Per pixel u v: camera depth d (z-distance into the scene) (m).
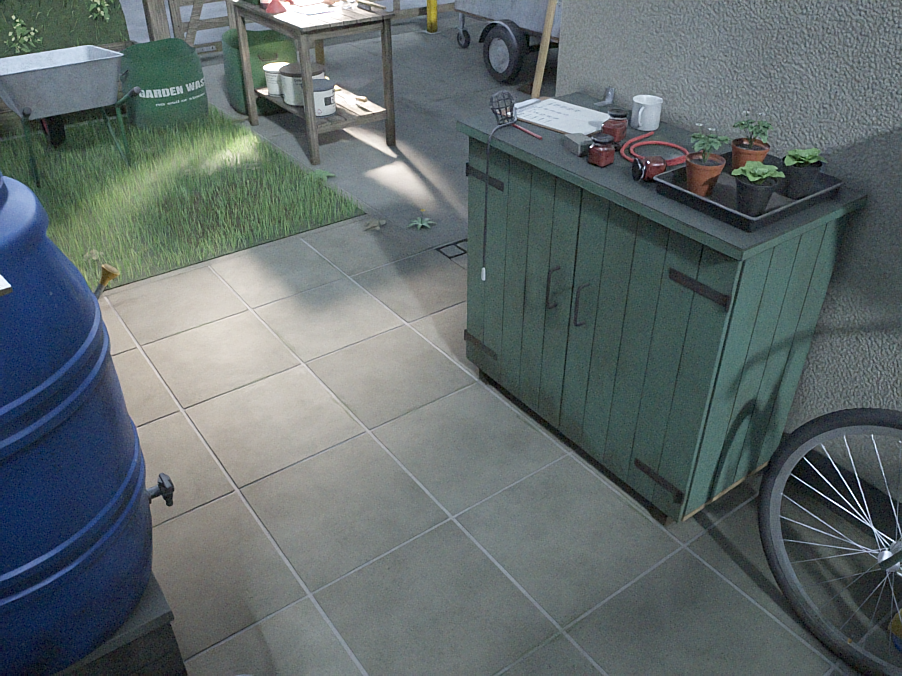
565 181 2.010
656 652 1.850
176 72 4.692
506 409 2.611
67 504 1.340
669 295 1.845
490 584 2.017
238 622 1.919
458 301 3.186
